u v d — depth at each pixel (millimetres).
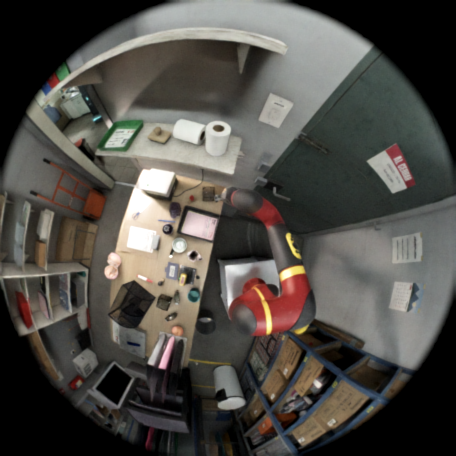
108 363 1058
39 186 428
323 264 1407
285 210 1165
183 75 238
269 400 744
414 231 377
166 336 757
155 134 414
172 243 855
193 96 326
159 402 636
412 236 394
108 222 1503
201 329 1364
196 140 417
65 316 667
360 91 126
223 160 472
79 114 1392
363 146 303
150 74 210
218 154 464
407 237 444
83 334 981
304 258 1807
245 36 53
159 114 407
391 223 622
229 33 50
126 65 138
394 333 287
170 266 838
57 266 776
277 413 500
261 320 287
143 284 800
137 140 429
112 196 1557
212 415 850
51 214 611
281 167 638
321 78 161
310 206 952
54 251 787
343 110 225
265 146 523
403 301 341
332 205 822
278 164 618
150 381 326
